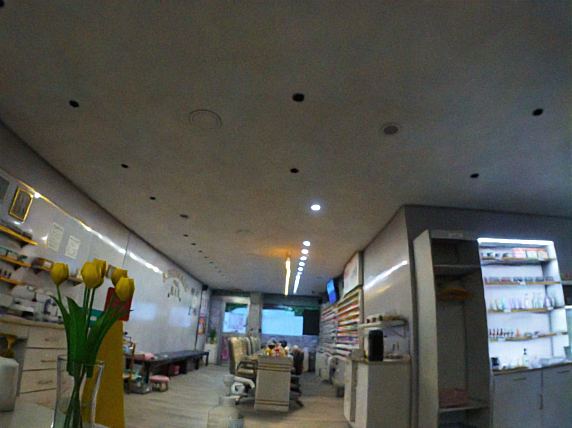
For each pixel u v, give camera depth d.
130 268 4.657
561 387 1.943
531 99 1.518
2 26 1.218
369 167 2.508
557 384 1.959
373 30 1.318
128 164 2.710
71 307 0.466
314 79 1.670
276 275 7.100
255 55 1.535
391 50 1.414
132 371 4.136
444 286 2.675
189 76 1.694
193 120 2.079
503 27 1.140
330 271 6.337
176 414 3.086
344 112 1.912
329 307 7.630
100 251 3.810
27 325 1.959
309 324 9.565
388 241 3.572
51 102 1.874
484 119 1.775
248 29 1.379
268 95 1.823
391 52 1.426
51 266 2.690
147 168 2.768
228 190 3.112
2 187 2.125
